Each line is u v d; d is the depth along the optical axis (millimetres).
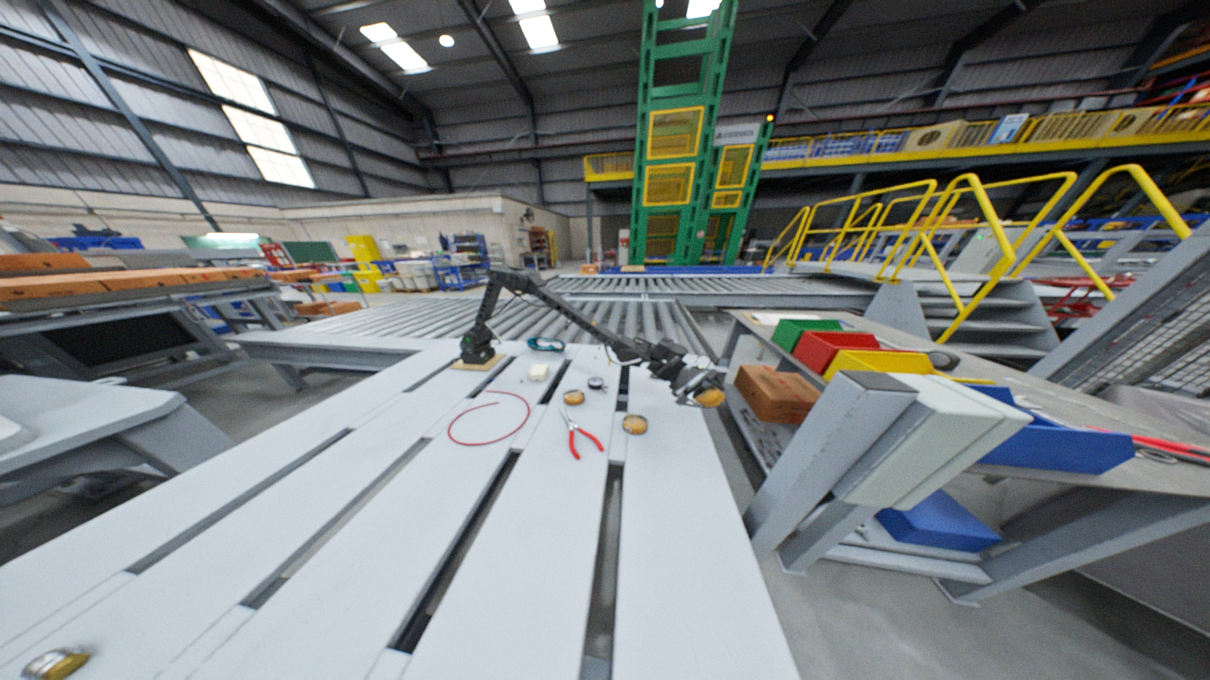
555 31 9918
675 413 709
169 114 7547
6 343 1614
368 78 11326
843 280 3653
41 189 5904
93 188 6560
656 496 481
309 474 547
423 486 513
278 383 2193
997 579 707
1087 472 439
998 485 1152
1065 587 818
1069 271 7002
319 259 7532
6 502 1048
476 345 982
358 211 9340
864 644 715
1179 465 453
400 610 339
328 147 11377
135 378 1968
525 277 679
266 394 2031
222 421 1722
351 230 9806
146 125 7196
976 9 9194
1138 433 525
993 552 795
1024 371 2081
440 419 710
